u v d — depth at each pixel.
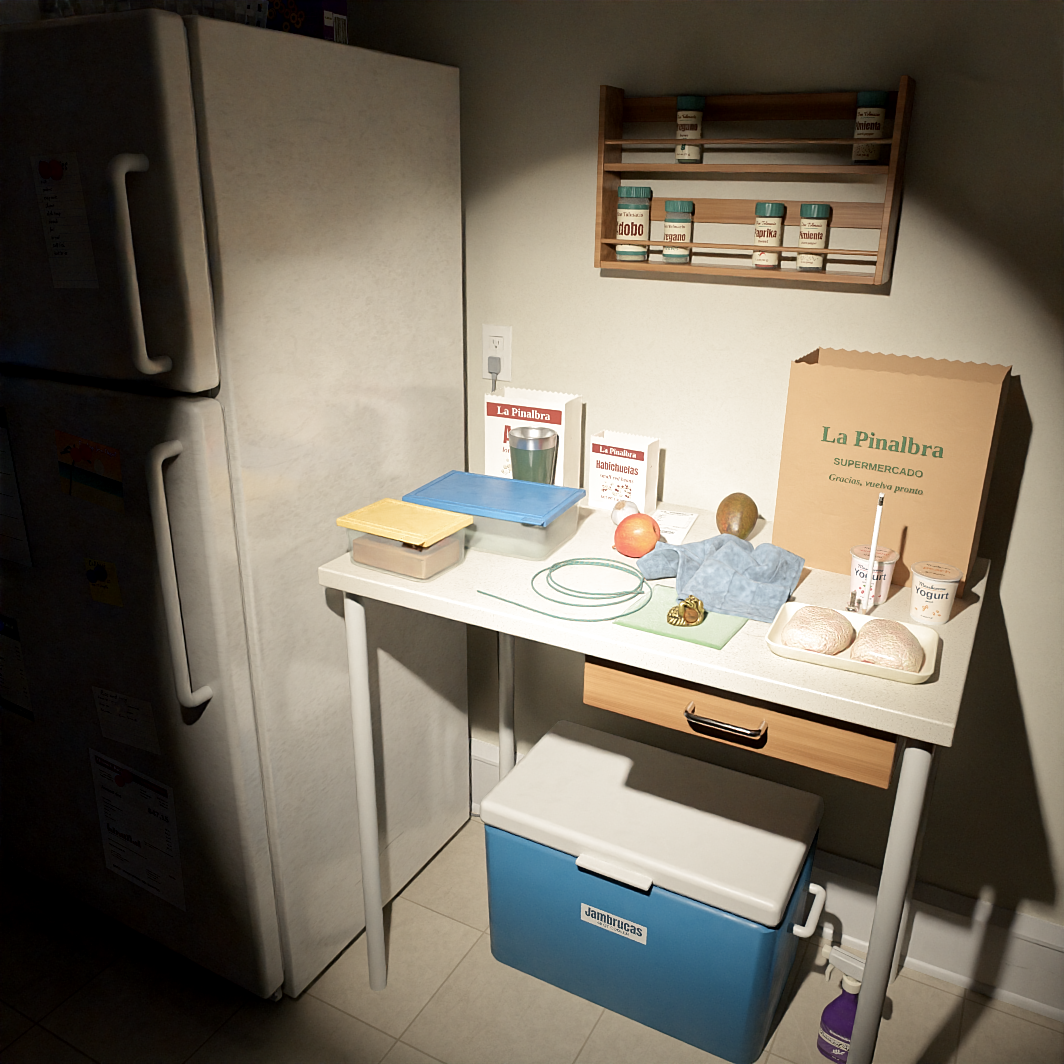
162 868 1.702
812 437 1.454
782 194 1.573
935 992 1.827
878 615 1.352
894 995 1.819
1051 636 1.582
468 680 2.244
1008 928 1.762
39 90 1.250
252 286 1.345
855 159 1.452
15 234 1.362
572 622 1.317
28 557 1.594
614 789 1.803
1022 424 1.505
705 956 1.617
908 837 1.178
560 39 1.671
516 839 1.752
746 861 1.614
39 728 1.761
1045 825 1.685
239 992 1.806
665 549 1.427
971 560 1.448
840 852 1.904
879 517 1.282
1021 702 1.639
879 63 1.445
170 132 1.177
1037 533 1.544
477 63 1.759
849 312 1.579
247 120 1.282
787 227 1.585
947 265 1.487
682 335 1.731
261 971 1.657
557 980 1.820
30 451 1.506
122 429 1.379
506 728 2.120
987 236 1.448
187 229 1.226
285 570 1.518
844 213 1.529
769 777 1.930
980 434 1.330
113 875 1.797
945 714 1.098
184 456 1.332
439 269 1.748
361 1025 1.740
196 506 1.353
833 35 1.464
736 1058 1.663
